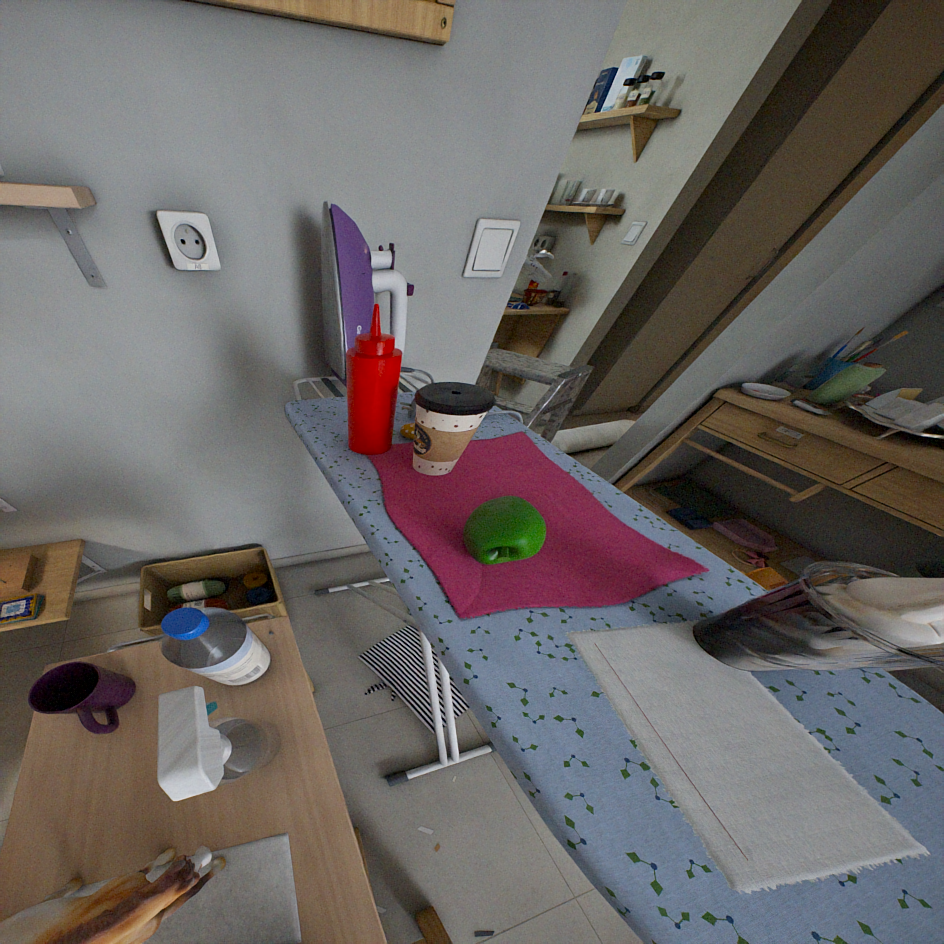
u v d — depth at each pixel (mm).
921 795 201
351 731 963
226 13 332
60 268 460
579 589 298
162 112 372
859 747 218
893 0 1074
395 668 1094
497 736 219
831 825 188
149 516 932
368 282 494
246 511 1018
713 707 231
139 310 522
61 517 854
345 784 875
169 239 437
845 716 232
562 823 186
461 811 847
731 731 221
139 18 323
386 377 345
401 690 1041
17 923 193
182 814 308
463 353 731
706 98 1199
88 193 388
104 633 1139
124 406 647
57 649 1093
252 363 636
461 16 366
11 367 546
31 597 786
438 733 840
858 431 875
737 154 1445
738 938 158
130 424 682
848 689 246
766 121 1354
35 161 379
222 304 542
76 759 333
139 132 380
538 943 700
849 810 194
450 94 412
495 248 565
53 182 395
